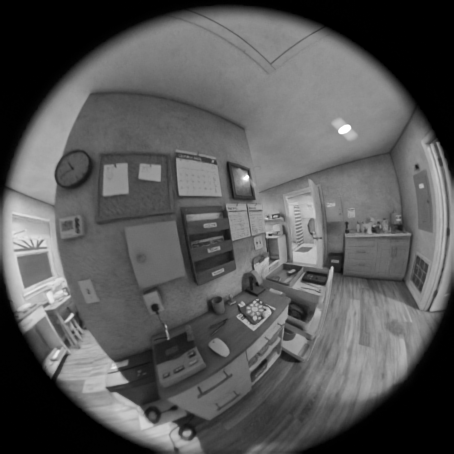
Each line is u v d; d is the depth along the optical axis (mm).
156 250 407
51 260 628
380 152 758
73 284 213
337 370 336
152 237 399
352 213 1561
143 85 270
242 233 777
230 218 716
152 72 211
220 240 668
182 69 256
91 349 480
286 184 2701
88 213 279
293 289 616
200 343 377
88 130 204
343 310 906
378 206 1101
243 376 355
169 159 485
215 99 532
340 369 329
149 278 381
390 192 849
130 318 352
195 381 204
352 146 911
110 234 342
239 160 816
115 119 281
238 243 774
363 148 859
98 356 449
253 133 964
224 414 247
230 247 653
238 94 503
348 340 531
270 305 573
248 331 423
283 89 428
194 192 570
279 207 3031
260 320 471
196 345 366
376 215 1161
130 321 349
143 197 424
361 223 1436
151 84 287
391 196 848
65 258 202
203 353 325
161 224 423
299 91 414
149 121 400
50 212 642
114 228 353
